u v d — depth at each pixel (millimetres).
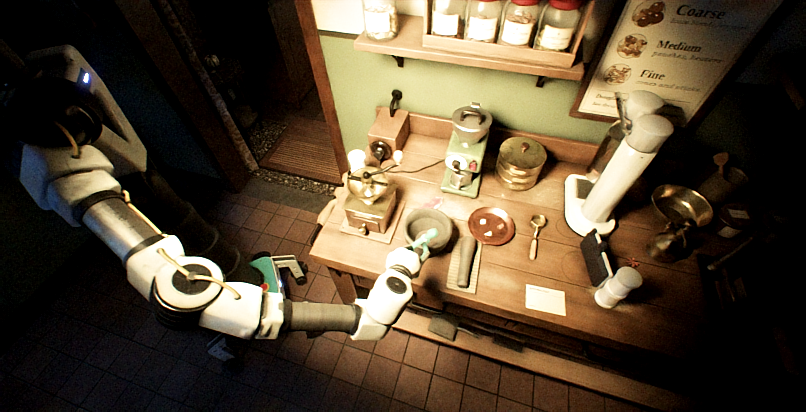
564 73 859
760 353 864
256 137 2768
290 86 2779
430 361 1681
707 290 957
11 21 1531
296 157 2596
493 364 1665
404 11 1077
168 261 550
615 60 987
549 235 1097
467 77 1183
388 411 1557
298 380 1647
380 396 1594
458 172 1226
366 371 1664
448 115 1331
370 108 1426
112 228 567
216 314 555
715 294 941
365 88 1354
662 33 902
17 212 1695
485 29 863
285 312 612
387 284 673
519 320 981
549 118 1207
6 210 1653
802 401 838
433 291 1010
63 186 559
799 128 987
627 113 906
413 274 781
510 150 1165
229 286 573
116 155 806
